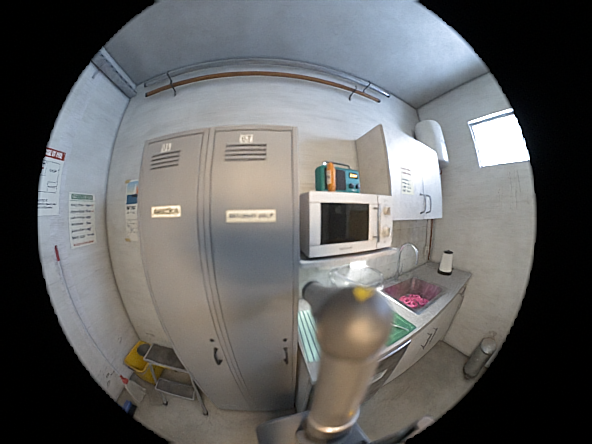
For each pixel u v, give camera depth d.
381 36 0.410
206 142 0.409
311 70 0.920
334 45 0.656
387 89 1.040
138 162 0.723
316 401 0.114
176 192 0.400
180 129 0.779
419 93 0.875
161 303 0.392
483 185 0.529
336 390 0.098
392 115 1.080
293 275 0.476
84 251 0.374
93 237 0.494
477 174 0.584
